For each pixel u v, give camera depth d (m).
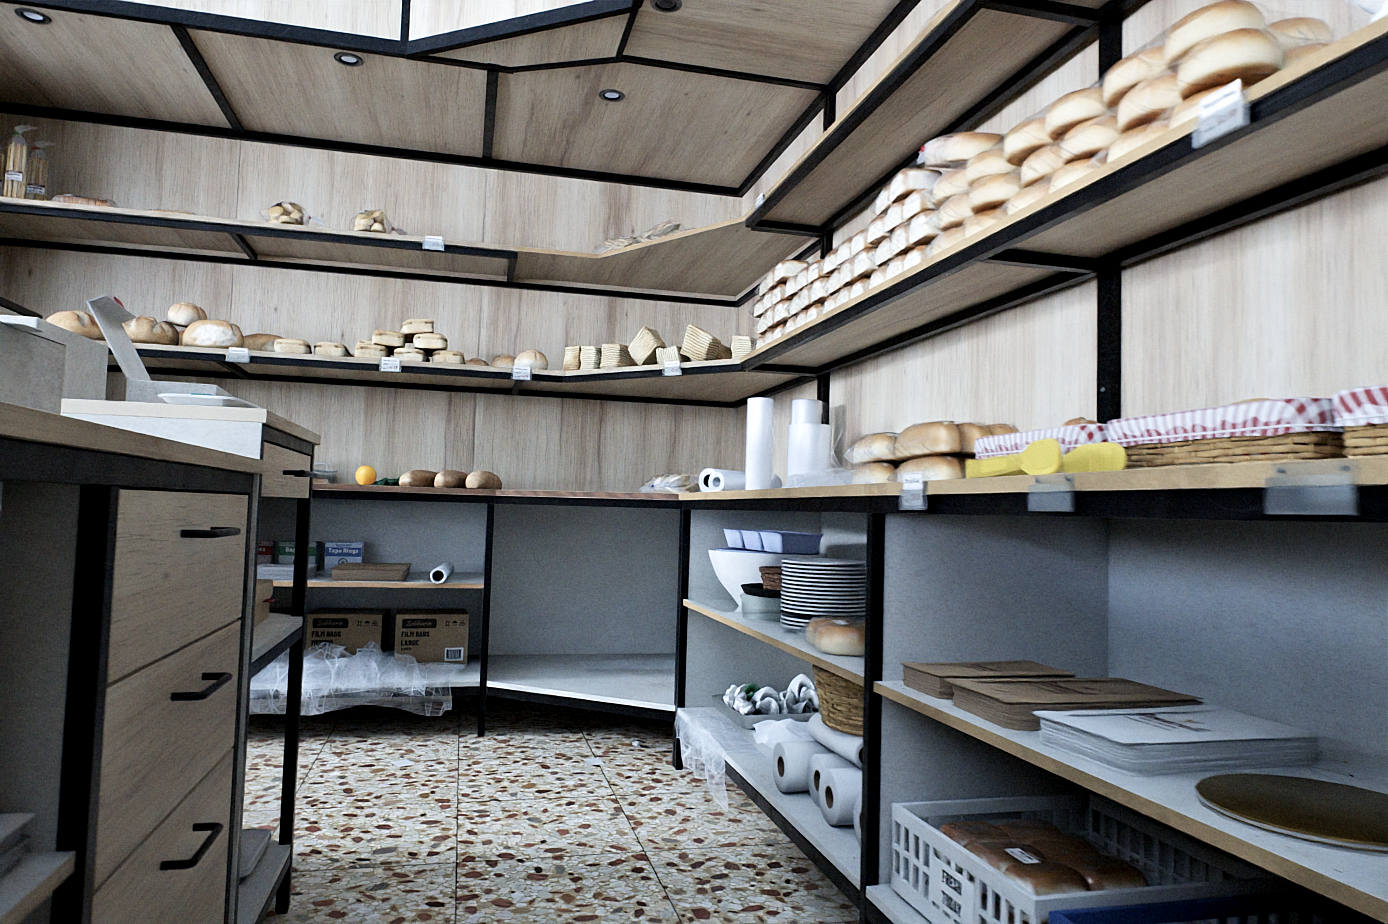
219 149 3.794
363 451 3.871
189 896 1.164
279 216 3.433
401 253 3.707
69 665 0.828
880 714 1.616
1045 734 1.184
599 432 4.112
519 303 4.055
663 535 4.148
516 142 3.836
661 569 4.138
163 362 3.530
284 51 3.117
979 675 1.486
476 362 3.827
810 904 1.984
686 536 3.027
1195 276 1.590
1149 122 1.342
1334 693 1.284
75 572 0.833
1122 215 1.519
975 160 1.737
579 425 4.092
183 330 3.545
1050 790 1.691
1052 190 1.508
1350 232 1.312
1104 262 1.743
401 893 1.976
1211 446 1.131
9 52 3.184
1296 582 1.349
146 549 0.948
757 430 2.638
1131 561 1.683
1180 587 1.566
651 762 3.065
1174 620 1.576
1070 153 1.472
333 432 3.846
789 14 2.791
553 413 4.067
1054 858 1.395
